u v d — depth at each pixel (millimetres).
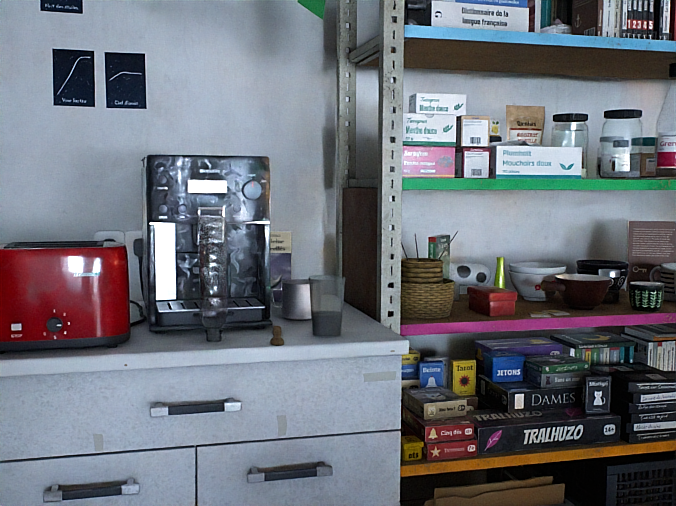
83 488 1313
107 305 1321
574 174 1739
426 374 1906
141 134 2010
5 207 1943
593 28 1712
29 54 1925
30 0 1914
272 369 1379
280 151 2107
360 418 1430
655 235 2107
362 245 1759
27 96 1932
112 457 1321
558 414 1809
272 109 2091
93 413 1306
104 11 1960
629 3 1713
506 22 1636
